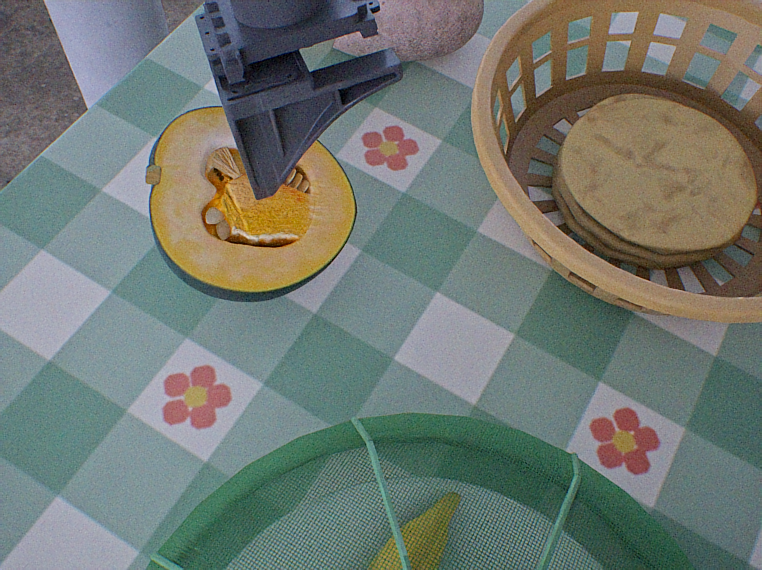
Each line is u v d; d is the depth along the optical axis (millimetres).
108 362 486
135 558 431
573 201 544
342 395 485
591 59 603
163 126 580
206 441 466
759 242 561
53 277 513
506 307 524
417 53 591
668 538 384
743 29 576
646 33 596
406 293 524
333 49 630
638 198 531
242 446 466
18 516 438
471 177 575
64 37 899
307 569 423
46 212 537
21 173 552
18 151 1475
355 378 492
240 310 510
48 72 1575
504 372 500
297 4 405
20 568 425
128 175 556
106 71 928
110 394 476
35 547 430
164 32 950
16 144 1482
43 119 1516
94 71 930
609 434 484
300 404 481
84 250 524
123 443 462
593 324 522
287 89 403
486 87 506
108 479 451
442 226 552
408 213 556
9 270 513
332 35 414
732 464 480
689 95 617
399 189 566
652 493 468
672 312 442
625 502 377
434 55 602
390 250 540
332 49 630
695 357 514
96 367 484
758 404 501
